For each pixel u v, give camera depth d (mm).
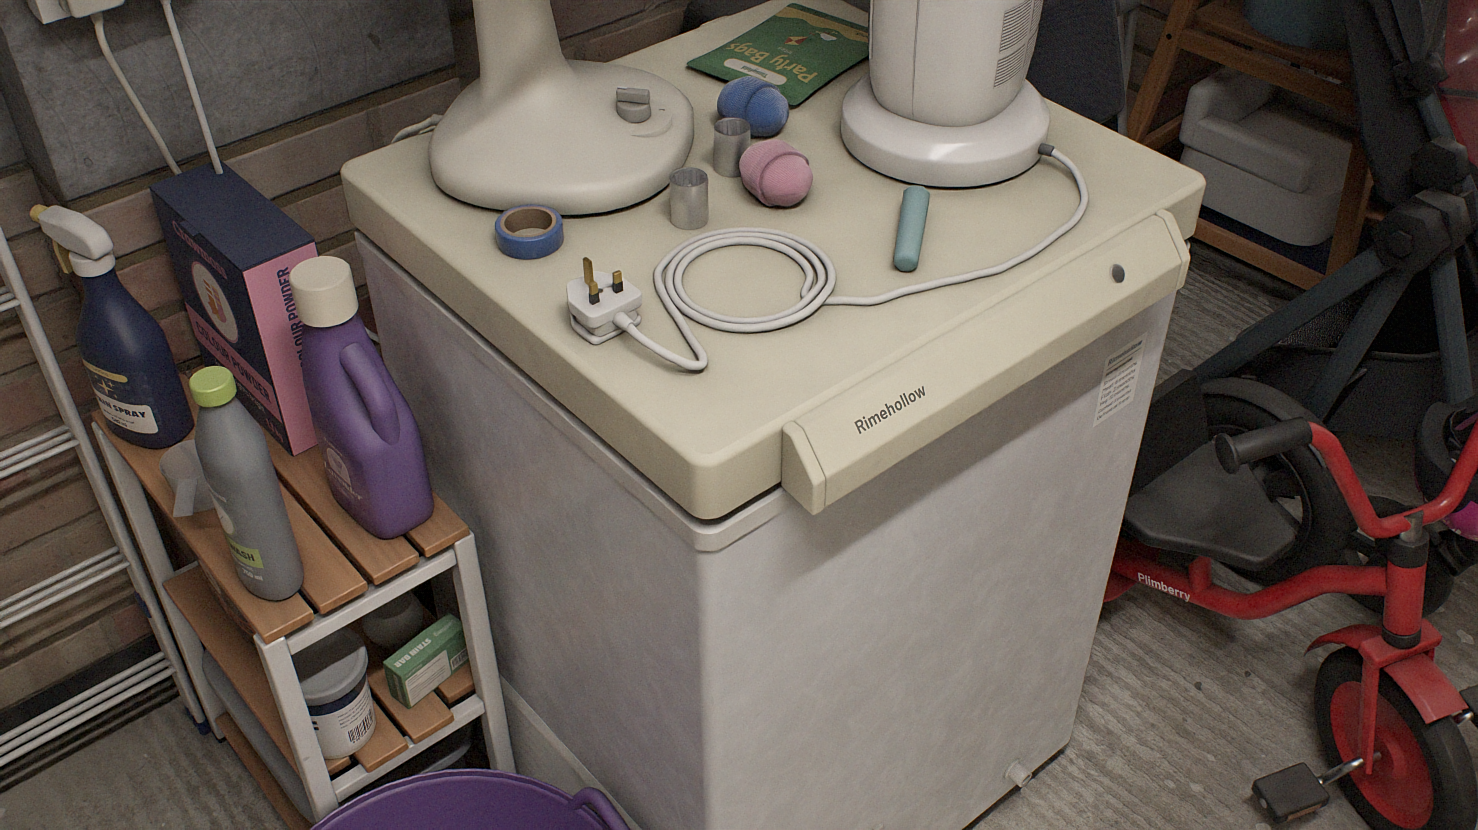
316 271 1238
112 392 1412
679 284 1127
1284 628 1970
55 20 1260
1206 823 1738
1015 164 1237
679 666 1164
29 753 1827
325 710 1402
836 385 1042
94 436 1659
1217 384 1935
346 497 1356
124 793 1781
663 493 1055
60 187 1378
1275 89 2587
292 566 1284
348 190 1278
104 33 1330
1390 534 1494
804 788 1342
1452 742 1547
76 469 1666
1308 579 1635
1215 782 1782
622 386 1042
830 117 1337
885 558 1218
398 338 1353
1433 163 1662
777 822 1341
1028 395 1239
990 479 1272
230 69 1429
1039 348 1128
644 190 1212
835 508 1122
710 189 1244
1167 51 2367
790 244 1170
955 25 1152
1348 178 2220
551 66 1226
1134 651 1941
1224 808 1754
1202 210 2573
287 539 1268
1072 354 1254
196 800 1772
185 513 1384
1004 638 1474
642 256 1167
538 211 1188
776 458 1027
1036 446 1299
